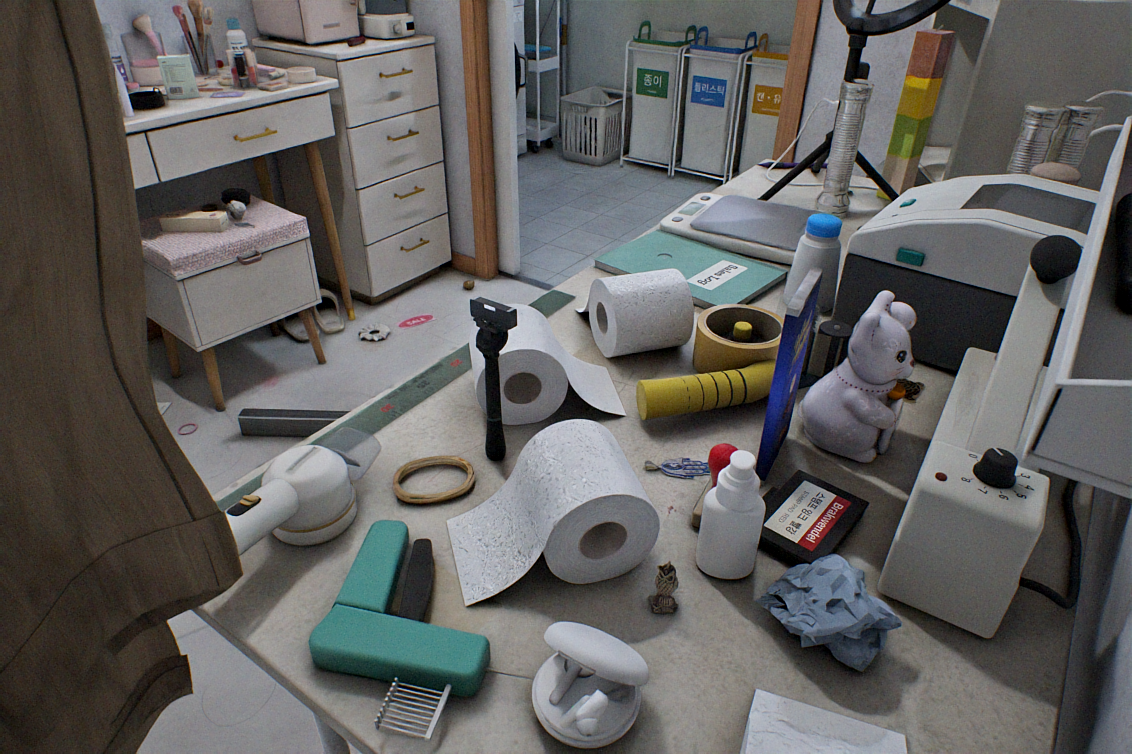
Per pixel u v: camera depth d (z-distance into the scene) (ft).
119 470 0.927
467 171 8.153
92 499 0.926
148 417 0.910
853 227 3.688
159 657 1.155
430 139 7.842
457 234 8.694
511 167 8.013
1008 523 1.467
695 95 11.124
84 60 0.735
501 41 7.359
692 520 1.897
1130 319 0.858
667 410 2.216
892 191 3.845
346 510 1.879
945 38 3.575
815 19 5.401
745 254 3.360
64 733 1.006
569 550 1.675
